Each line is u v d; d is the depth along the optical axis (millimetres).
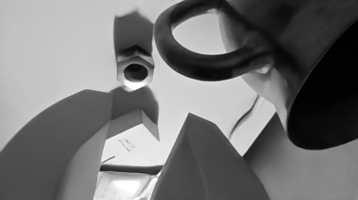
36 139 57
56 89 199
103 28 170
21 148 53
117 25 171
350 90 133
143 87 218
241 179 71
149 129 231
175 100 239
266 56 95
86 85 203
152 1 164
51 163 52
